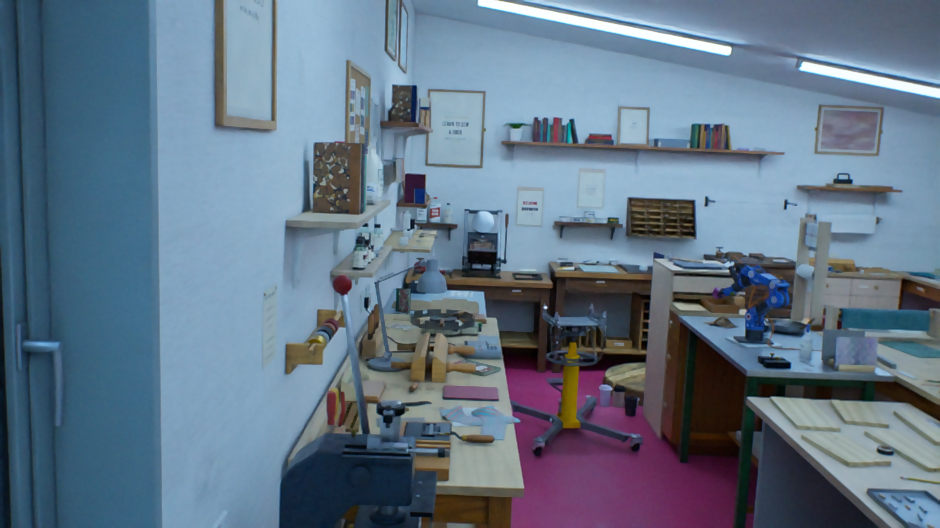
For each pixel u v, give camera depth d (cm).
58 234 124.6
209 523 171.7
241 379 192.6
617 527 417.9
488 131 733.1
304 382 271.2
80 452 129.3
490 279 696.5
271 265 218.2
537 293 691.9
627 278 688.5
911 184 740.0
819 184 739.8
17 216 118.4
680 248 747.6
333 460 192.1
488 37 722.0
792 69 637.1
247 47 183.0
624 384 631.4
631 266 725.3
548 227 744.8
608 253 748.1
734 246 747.4
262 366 212.0
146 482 130.0
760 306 432.4
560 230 744.0
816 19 458.7
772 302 424.0
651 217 735.2
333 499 193.4
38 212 121.8
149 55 121.1
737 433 494.2
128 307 126.2
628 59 724.7
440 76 726.5
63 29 120.5
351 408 302.6
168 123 139.4
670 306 531.1
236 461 191.0
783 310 701.6
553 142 715.6
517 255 748.3
